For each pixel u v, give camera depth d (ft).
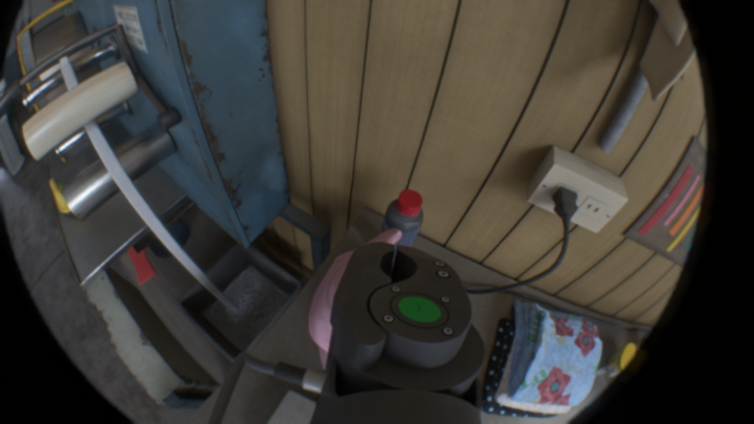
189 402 1.028
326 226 2.082
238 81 1.246
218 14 0.990
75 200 0.924
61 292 2.546
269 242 3.810
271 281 3.193
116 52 1.302
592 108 0.775
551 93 0.851
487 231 1.382
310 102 1.613
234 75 1.209
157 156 1.338
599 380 0.660
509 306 1.241
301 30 1.347
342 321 0.283
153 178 2.229
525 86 0.900
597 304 1.134
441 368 0.242
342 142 1.649
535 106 0.913
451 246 1.617
